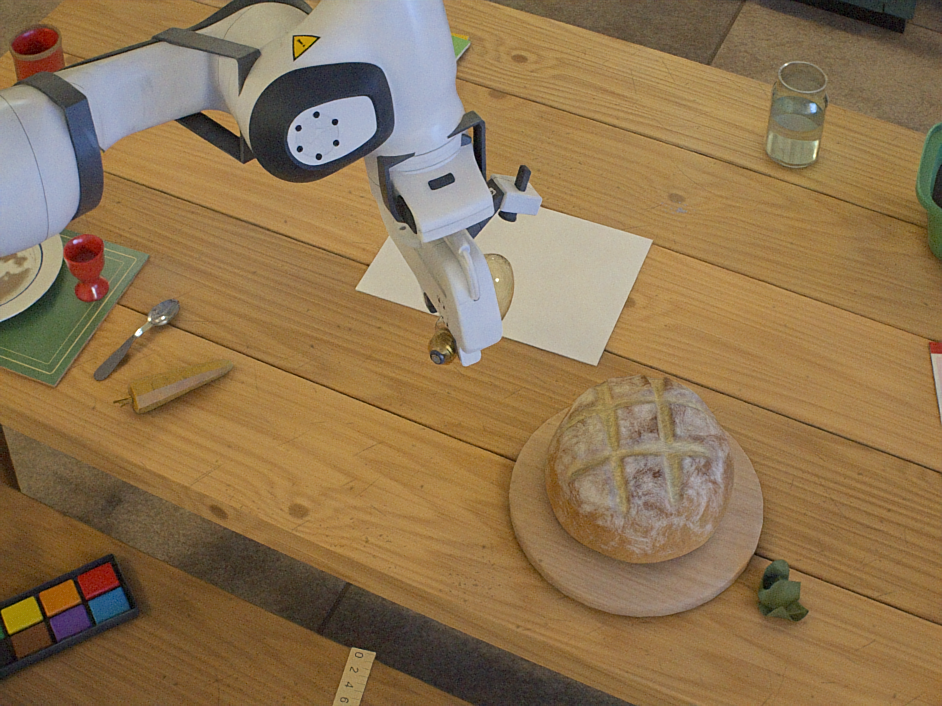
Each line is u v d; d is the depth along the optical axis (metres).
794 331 1.666
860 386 1.609
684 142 1.896
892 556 1.453
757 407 1.589
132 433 1.557
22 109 1.032
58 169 1.039
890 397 1.598
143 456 1.536
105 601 1.767
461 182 1.154
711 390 1.605
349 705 1.686
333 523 1.480
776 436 1.560
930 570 1.441
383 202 1.182
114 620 1.747
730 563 1.423
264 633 1.754
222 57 1.161
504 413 1.581
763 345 1.651
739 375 1.619
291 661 1.728
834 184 1.843
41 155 1.026
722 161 1.876
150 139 1.897
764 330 1.667
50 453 2.544
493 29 2.065
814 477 1.522
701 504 1.388
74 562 1.820
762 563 1.448
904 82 3.302
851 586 1.429
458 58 2.017
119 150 1.882
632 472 1.381
